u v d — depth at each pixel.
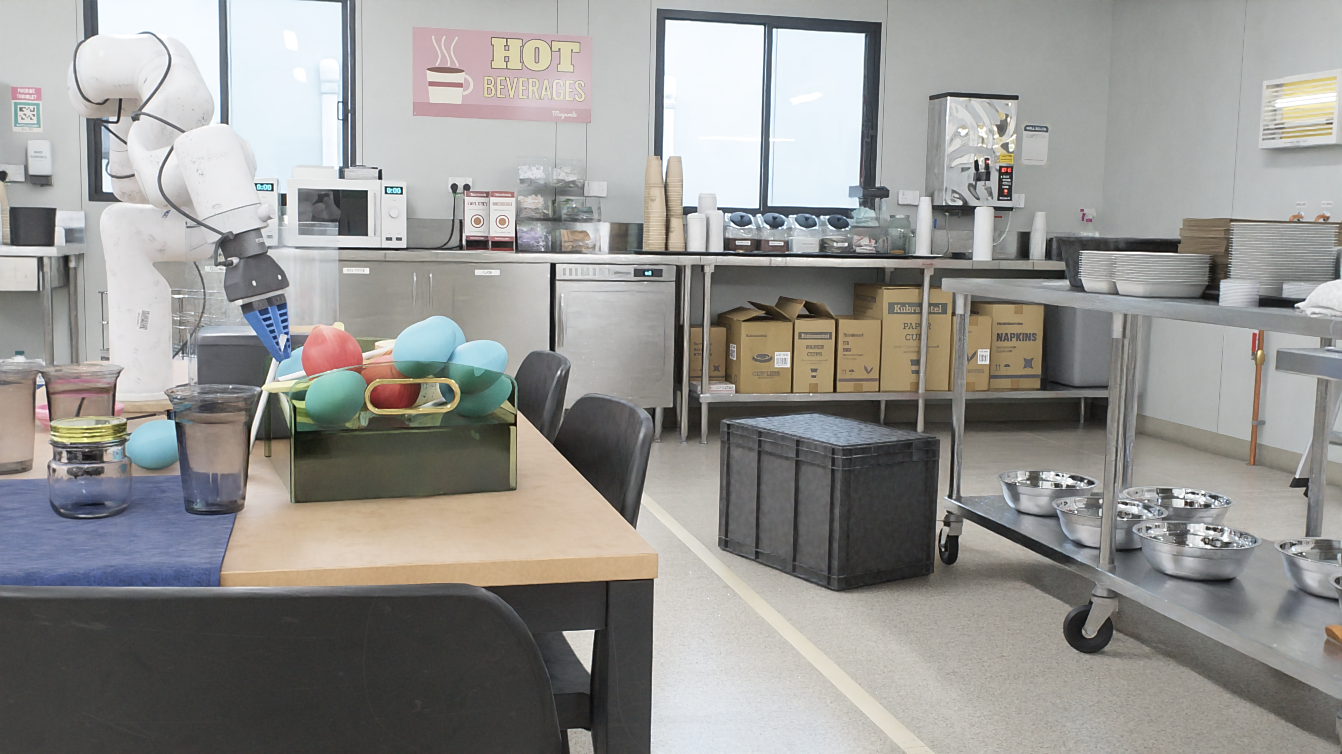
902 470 3.940
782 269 6.984
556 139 6.616
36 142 5.968
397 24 6.370
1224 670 3.225
